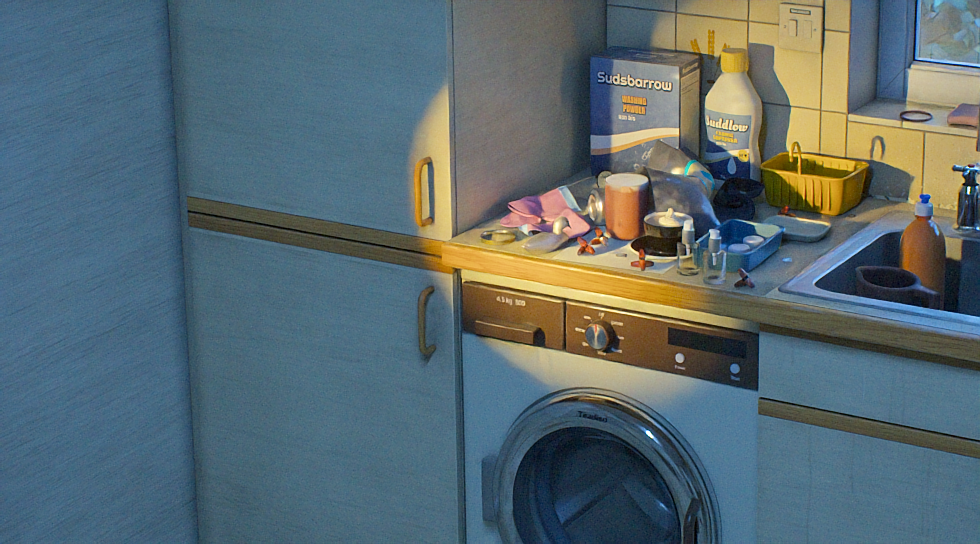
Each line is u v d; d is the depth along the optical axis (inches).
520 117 184.03
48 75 175.79
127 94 183.51
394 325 183.04
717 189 187.58
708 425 172.21
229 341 191.72
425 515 186.44
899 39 186.84
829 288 170.34
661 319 171.67
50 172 177.47
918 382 162.18
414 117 177.00
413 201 179.07
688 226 168.92
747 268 169.50
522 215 182.38
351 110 179.69
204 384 194.25
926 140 182.03
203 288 191.60
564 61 188.48
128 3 182.11
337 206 182.74
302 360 188.48
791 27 184.54
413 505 186.78
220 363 192.80
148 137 186.34
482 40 177.76
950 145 181.18
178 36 186.05
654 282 168.58
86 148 180.44
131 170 185.19
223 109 185.75
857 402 164.89
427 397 183.29
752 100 184.62
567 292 175.12
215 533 197.96
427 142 177.01
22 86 173.66
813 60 184.90
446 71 174.51
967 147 180.55
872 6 185.70
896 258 178.46
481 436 182.61
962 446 161.73
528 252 174.66
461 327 181.17
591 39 191.61
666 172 177.29
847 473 166.76
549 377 178.02
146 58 184.79
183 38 185.85
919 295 166.24
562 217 175.86
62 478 183.67
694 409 172.44
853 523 167.59
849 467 166.56
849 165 184.33
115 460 188.70
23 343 177.71
